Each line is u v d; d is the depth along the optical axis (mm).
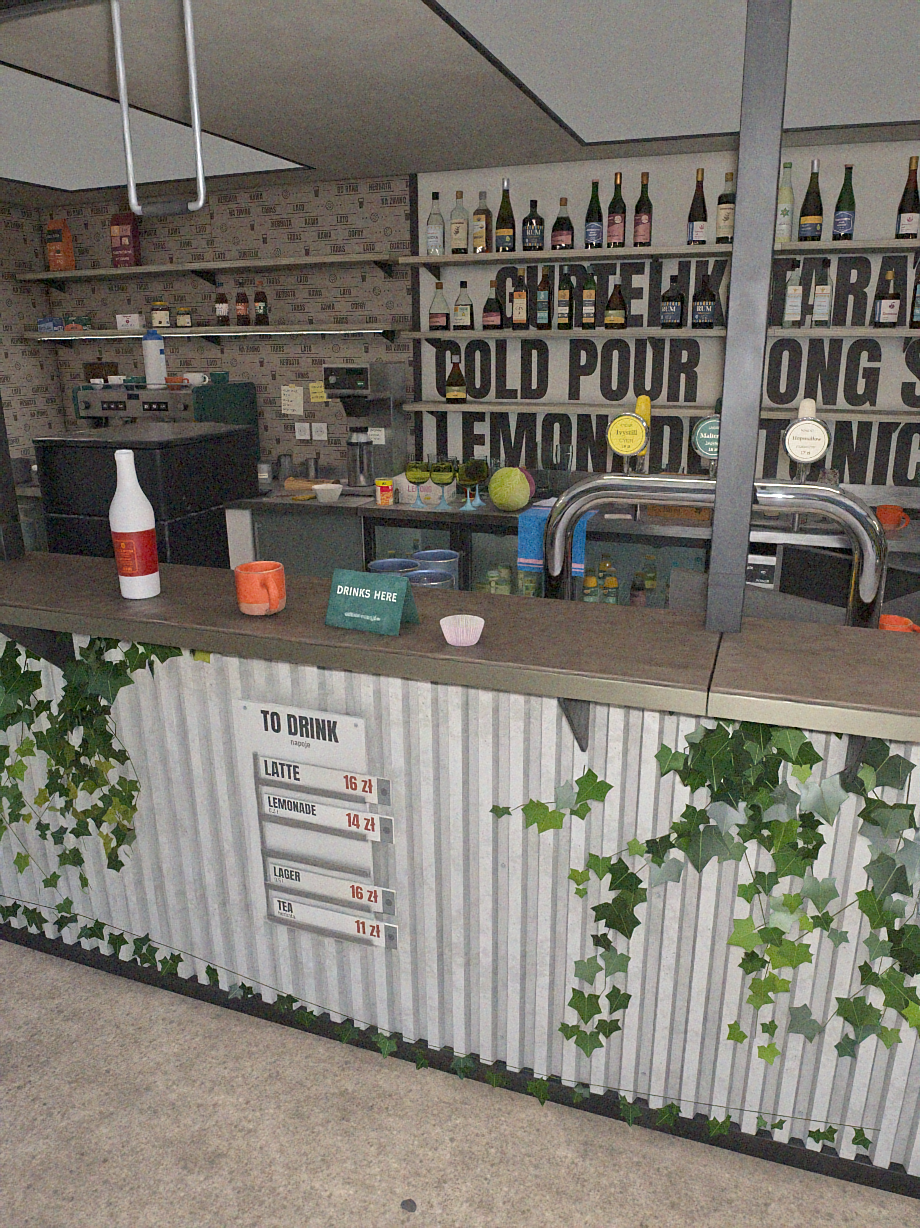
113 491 1982
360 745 1706
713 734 1405
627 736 1569
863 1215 1586
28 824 2071
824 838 1480
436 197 3785
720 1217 1592
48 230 4485
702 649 1377
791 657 1339
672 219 3602
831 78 2504
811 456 1524
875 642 1402
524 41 2205
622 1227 1577
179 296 4504
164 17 1977
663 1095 1752
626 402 3881
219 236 4330
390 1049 1870
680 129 3140
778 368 3626
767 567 3229
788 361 3605
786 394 3644
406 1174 1688
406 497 3782
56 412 4924
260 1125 1798
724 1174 1678
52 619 1626
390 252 4055
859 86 2579
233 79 2467
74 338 4807
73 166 3647
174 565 1930
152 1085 1897
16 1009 2116
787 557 2978
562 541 1710
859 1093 1595
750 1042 1658
